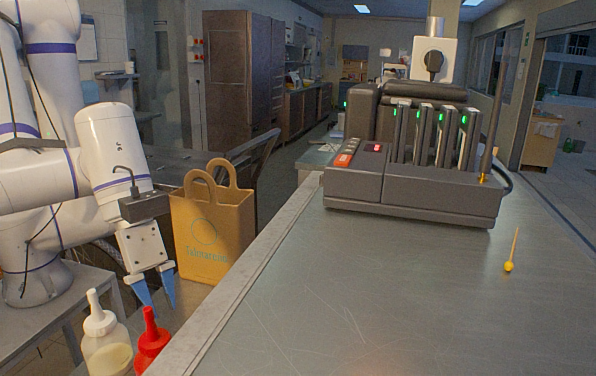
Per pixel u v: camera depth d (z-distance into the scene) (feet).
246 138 14.554
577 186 15.307
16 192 1.727
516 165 16.790
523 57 15.872
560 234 1.167
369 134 1.734
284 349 0.654
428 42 2.103
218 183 4.540
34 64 2.730
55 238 3.069
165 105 13.623
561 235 1.160
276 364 0.618
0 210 1.711
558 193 14.237
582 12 10.430
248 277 0.874
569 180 16.139
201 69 13.789
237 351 0.641
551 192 14.313
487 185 1.111
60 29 2.754
